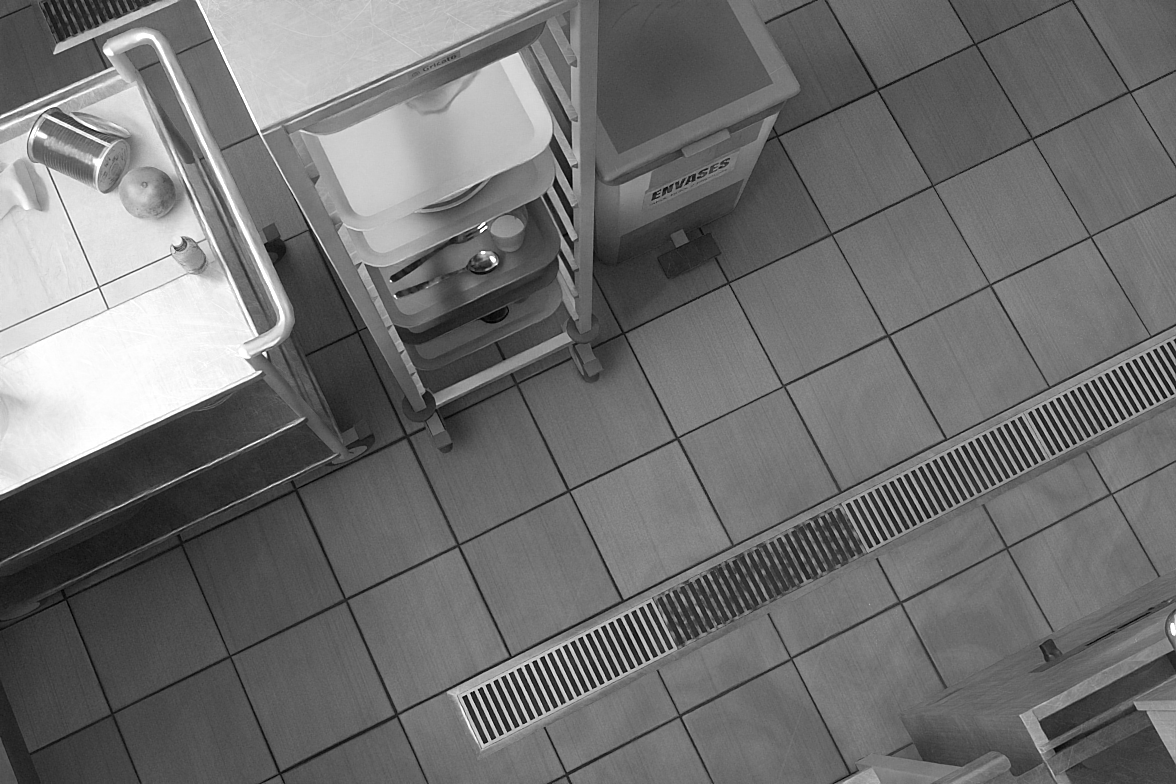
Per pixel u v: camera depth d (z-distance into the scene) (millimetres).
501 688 2717
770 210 2953
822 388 2866
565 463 2822
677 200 2659
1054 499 2822
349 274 1821
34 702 2699
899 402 2862
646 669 2727
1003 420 2851
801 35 3046
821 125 2999
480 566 2772
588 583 2768
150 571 2760
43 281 2014
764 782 2687
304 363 2651
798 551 2784
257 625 2739
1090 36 3056
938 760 2438
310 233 2928
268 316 2324
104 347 1997
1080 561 2793
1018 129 3003
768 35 2378
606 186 2407
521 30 1421
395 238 1988
